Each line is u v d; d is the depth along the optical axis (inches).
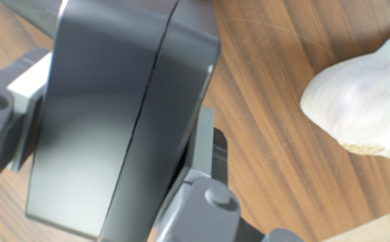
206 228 2.62
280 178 8.91
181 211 2.64
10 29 7.29
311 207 9.32
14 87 2.92
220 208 2.87
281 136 8.38
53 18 6.23
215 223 2.71
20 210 9.44
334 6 7.06
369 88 5.83
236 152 8.58
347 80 6.02
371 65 6.21
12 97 2.75
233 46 7.44
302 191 9.09
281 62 7.58
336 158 8.64
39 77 3.20
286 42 7.39
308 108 6.56
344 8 7.07
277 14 7.14
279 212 9.40
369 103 5.75
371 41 7.36
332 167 8.76
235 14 7.15
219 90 7.87
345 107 5.90
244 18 7.18
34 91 3.01
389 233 45.91
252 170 8.81
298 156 8.62
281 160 8.68
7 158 3.05
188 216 2.63
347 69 6.25
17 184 9.06
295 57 7.53
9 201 9.31
